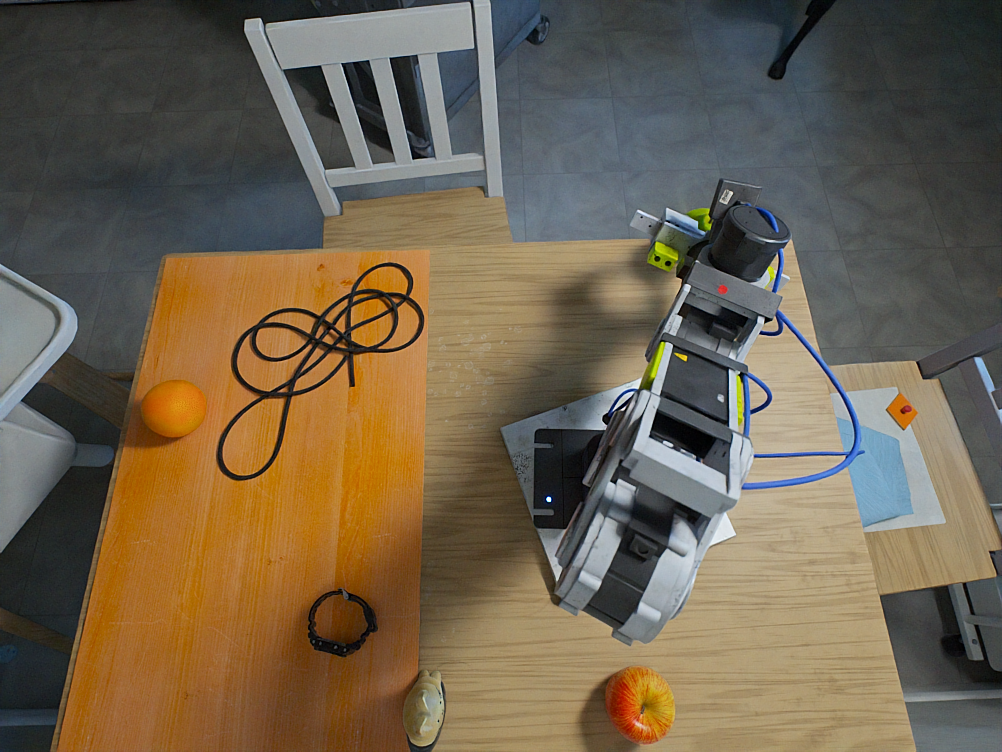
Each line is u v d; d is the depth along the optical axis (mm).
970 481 995
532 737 624
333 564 691
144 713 634
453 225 1206
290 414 762
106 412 1233
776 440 743
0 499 871
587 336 802
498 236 1194
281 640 660
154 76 2005
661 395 391
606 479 347
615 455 348
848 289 1654
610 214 1761
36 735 1108
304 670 648
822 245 1711
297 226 1760
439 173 1171
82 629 670
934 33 2035
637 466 313
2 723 1191
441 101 1030
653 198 1782
